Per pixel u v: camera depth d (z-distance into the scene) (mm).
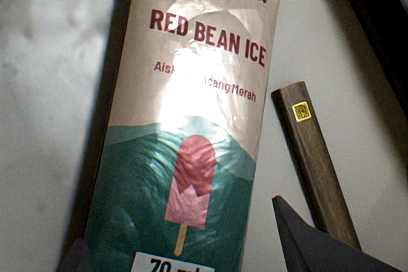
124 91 369
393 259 438
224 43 392
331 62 450
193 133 371
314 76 443
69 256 273
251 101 391
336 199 424
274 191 414
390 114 461
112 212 350
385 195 446
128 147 359
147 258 350
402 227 446
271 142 420
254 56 400
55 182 362
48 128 367
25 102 364
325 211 419
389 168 452
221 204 369
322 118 439
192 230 361
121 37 395
